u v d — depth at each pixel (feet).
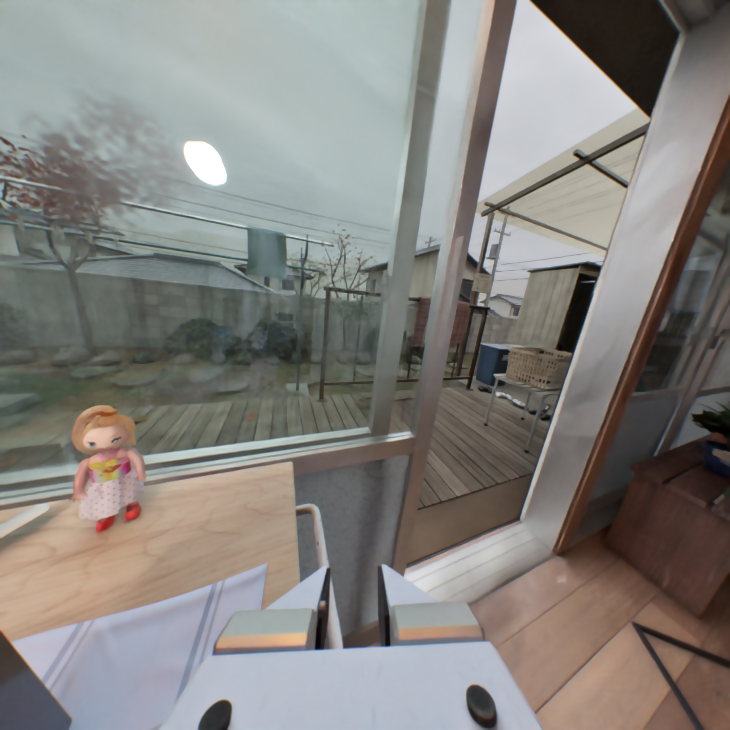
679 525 2.504
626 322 2.301
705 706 1.819
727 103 1.815
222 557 0.617
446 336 1.310
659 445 3.994
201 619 0.497
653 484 2.683
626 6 2.052
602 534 3.228
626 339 2.298
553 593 2.463
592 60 2.499
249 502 0.784
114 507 0.645
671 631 2.256
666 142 2.082
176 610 0.507
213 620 0.498
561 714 1.708
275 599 0.545
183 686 0.413
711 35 1.872
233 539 0.664
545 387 5.001
